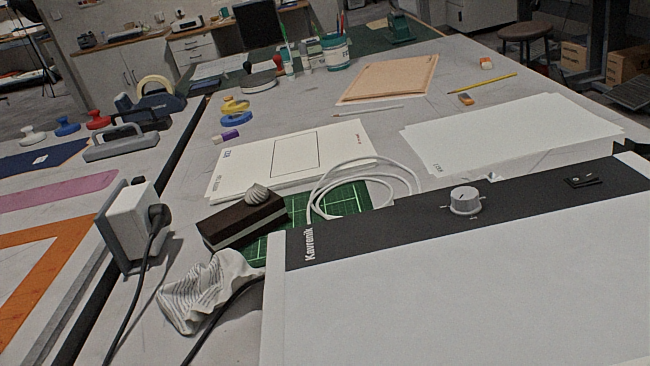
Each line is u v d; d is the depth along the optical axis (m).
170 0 5.129
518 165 0.686
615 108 2.787
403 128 0.900
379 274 0.448
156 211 0.665
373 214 0.541
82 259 0.725
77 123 1.440
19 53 8.744
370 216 0.539
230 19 4.823
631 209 0.452
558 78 2.067
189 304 0.559
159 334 0.534
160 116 1.370
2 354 0.565
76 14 5.124
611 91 2.806
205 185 0.868
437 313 0.389
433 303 0.400
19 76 8.408
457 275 0.423
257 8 4.490
